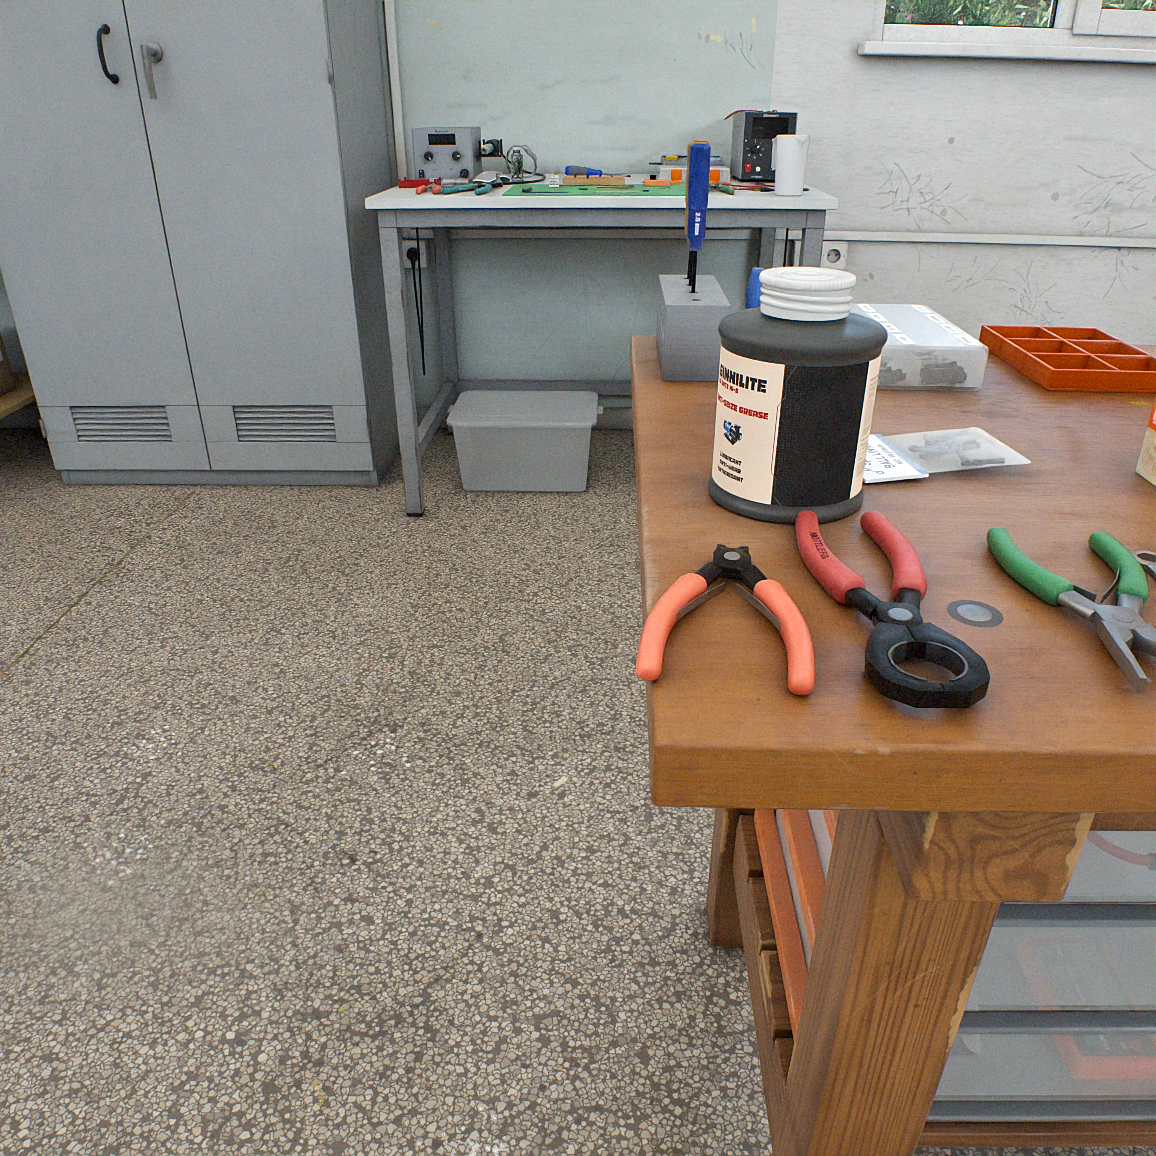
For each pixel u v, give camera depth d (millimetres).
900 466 557
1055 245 2541
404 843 1273
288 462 2402
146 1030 1007
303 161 2043
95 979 1067
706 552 464
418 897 1185
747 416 478
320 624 1806
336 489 2430
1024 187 2472
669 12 2310
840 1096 529
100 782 1384
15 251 2161
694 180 717
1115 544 446
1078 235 2524
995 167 2451
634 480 2475
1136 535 481
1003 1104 690
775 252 2587
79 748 1458
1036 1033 629
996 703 347
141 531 2201
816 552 435
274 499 2372
